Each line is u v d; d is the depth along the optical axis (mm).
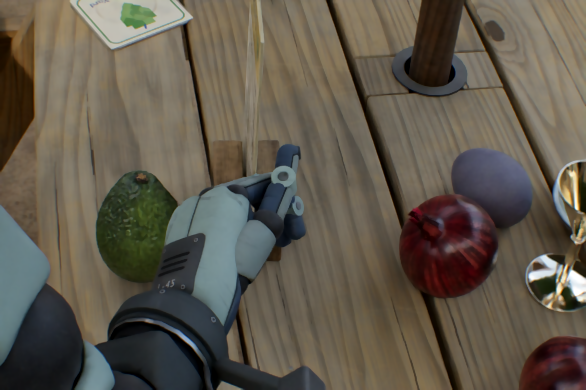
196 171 923
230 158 848
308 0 1094
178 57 1020
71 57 1011
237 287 593
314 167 936
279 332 818
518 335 831
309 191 917
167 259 606
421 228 800
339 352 810
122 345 550
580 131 994
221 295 583
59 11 1057
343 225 894
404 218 916
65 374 476
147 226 784
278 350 807
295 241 879
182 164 927
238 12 1073
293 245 876
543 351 743
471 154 889
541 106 1012
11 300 450
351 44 1052
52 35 1031
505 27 1090
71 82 988
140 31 1039
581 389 716
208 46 1034
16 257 456
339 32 1088
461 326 833
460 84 1020
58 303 481
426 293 871
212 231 601
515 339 828
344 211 905
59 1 1068
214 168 841
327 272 860
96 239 813
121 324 565
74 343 481
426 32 980
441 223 807
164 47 1029
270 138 956
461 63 1041
